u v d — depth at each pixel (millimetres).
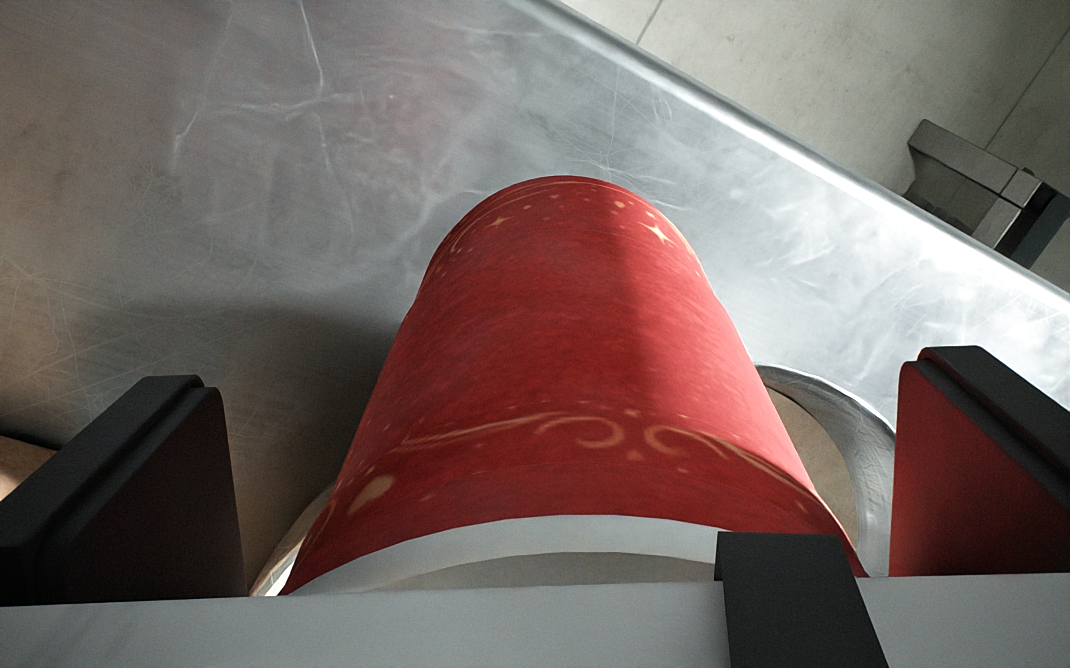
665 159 259
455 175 240
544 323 124
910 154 1472
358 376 258
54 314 222
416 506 93
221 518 108
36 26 194
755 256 285
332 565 90
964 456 91
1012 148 1538
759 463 104
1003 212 1304
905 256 306
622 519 80
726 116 259
